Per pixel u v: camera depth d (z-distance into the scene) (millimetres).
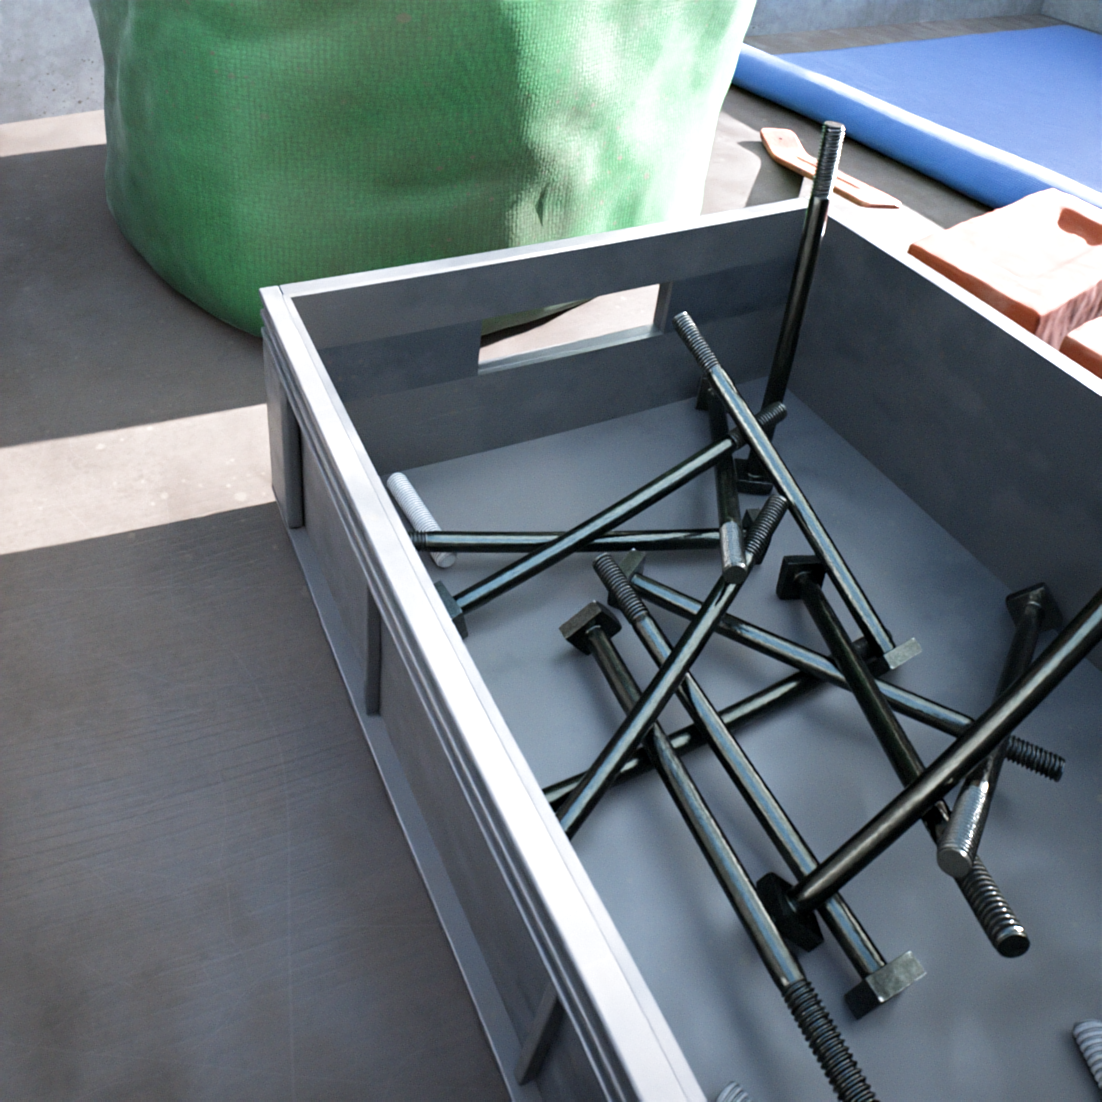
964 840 191
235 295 518
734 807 267
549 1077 184
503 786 181
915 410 395
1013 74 1098
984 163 738
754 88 970
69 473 439
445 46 439
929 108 951
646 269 429
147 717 315
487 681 322
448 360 411
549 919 153
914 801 213
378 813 282
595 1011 136
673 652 294
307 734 312
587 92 491
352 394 401
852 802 263
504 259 400
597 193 530
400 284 385
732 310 462
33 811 274
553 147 496
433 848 259
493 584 344
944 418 378
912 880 236
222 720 316
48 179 760
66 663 335
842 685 292
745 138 866
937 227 693
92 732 307
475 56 447
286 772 296
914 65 1106
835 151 353
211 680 333
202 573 384
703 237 433
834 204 732
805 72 950
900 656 298
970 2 1411
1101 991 205
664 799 272
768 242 451
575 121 500
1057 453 318
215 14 452
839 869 218
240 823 277
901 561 364
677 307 447
